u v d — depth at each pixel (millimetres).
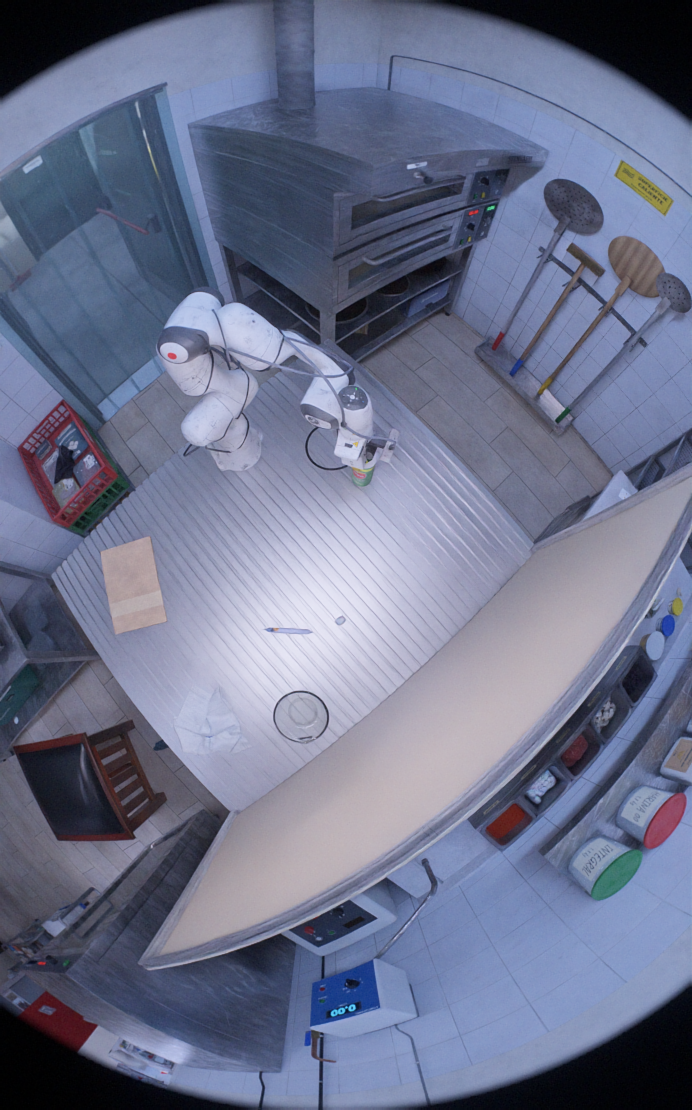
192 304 825
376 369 2568
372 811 648
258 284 2101
